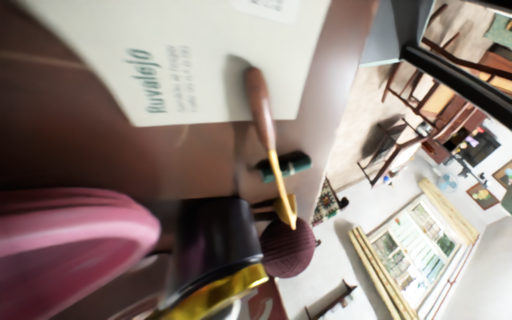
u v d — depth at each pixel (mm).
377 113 1692
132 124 59
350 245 2070
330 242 2035
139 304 108
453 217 2602
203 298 78
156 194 89
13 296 73
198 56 60
